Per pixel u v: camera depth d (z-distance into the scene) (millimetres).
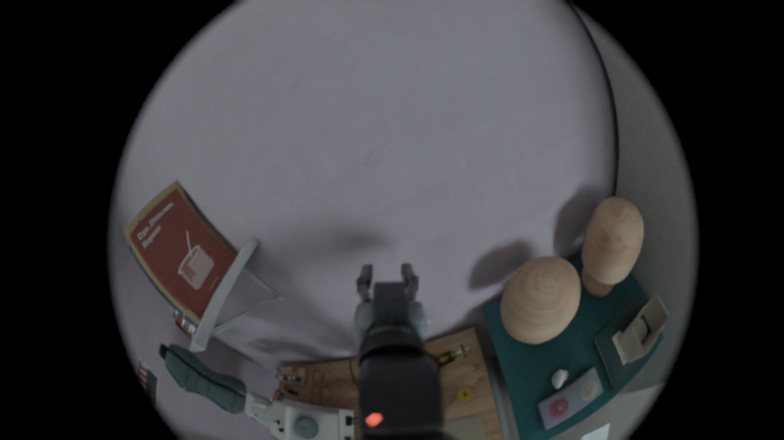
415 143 206
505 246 330
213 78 72
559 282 205
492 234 308
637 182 137
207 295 177
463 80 153
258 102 135
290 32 78
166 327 360
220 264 224
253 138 166
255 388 842
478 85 156
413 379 71
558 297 195
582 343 227
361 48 120
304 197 236
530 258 363
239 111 133
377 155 212
